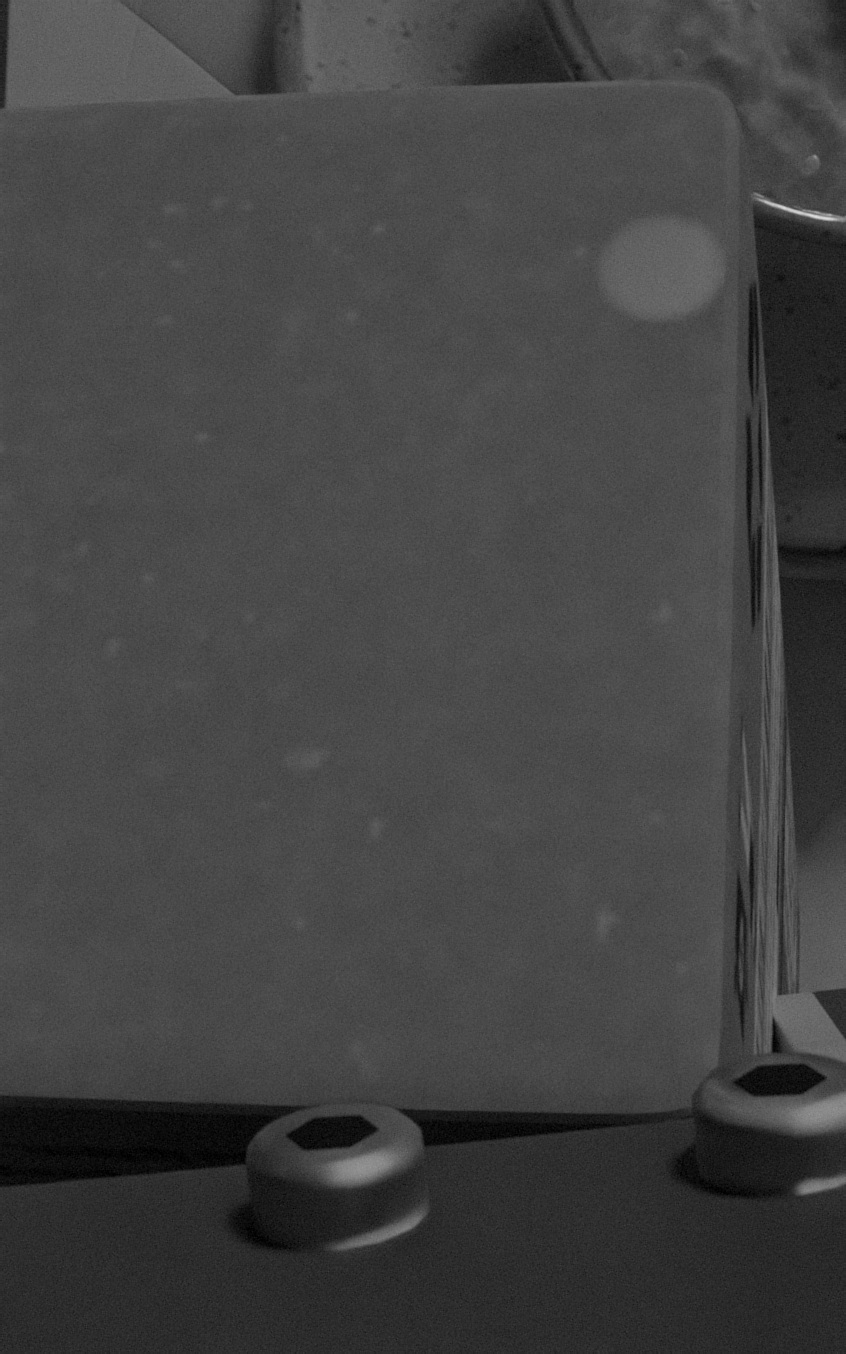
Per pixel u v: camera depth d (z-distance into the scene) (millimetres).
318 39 437
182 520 116
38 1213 89
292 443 117
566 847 107
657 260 119
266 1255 84
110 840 110
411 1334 77
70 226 125
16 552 117
